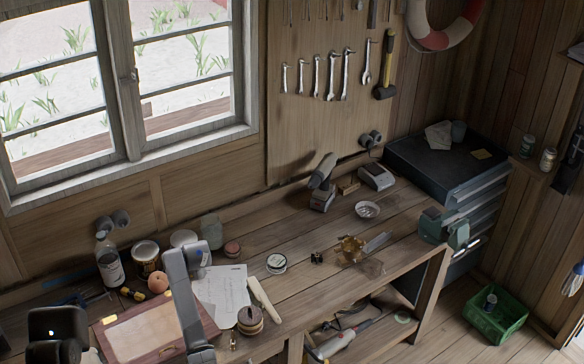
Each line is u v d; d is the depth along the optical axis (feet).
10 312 5.237
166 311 5.319
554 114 7.278
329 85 6.520
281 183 7.100
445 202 7.213
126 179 5.532
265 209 7.001
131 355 4.812
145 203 5.868
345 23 6.174
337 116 6.989
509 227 8.784
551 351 8.240
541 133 7.597
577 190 7.287
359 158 7.741
